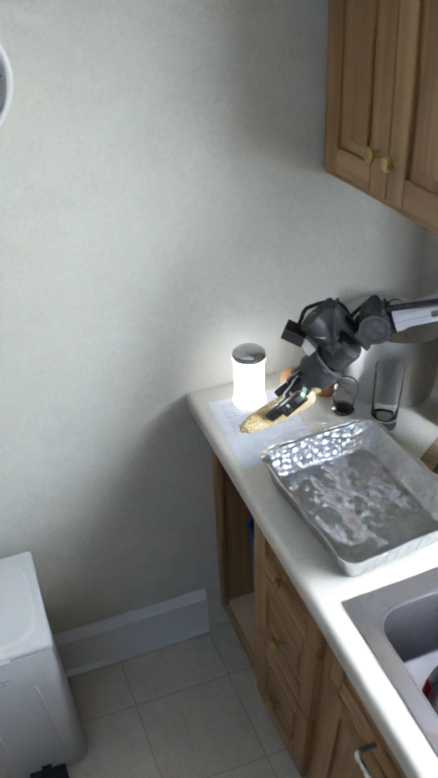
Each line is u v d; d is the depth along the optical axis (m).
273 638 1.504
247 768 1.862
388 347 1.405
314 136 1.272
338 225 1.436
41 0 0.917
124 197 1.221
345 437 1.387
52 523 1.689
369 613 1.110
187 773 1.853
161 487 1.753
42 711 1.627
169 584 2.015
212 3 1.020
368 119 1.094
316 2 1.075
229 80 1.134
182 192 1.258
